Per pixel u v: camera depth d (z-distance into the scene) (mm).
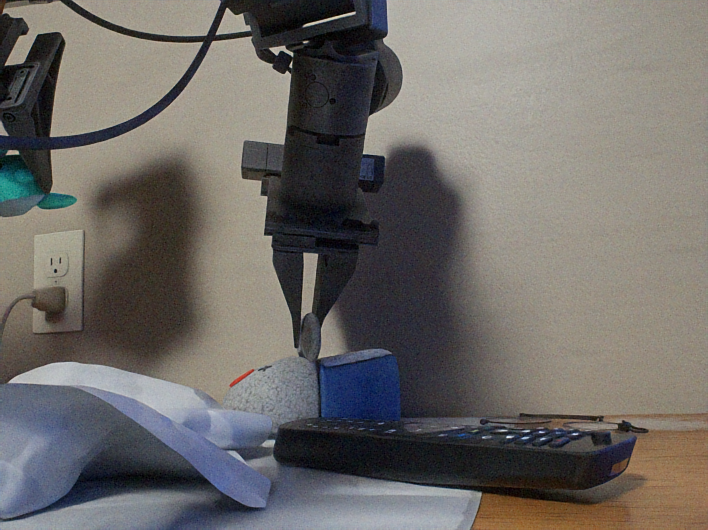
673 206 511
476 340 550
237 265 632
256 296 622
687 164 511
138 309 664
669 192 513
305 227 425
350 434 305
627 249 519
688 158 512
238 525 229
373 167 543
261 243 626
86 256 693
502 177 558
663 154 518
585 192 534
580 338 523
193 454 249
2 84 419
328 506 251
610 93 536
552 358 529
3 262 730
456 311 558
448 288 563
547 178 546
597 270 525
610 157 531
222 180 648
